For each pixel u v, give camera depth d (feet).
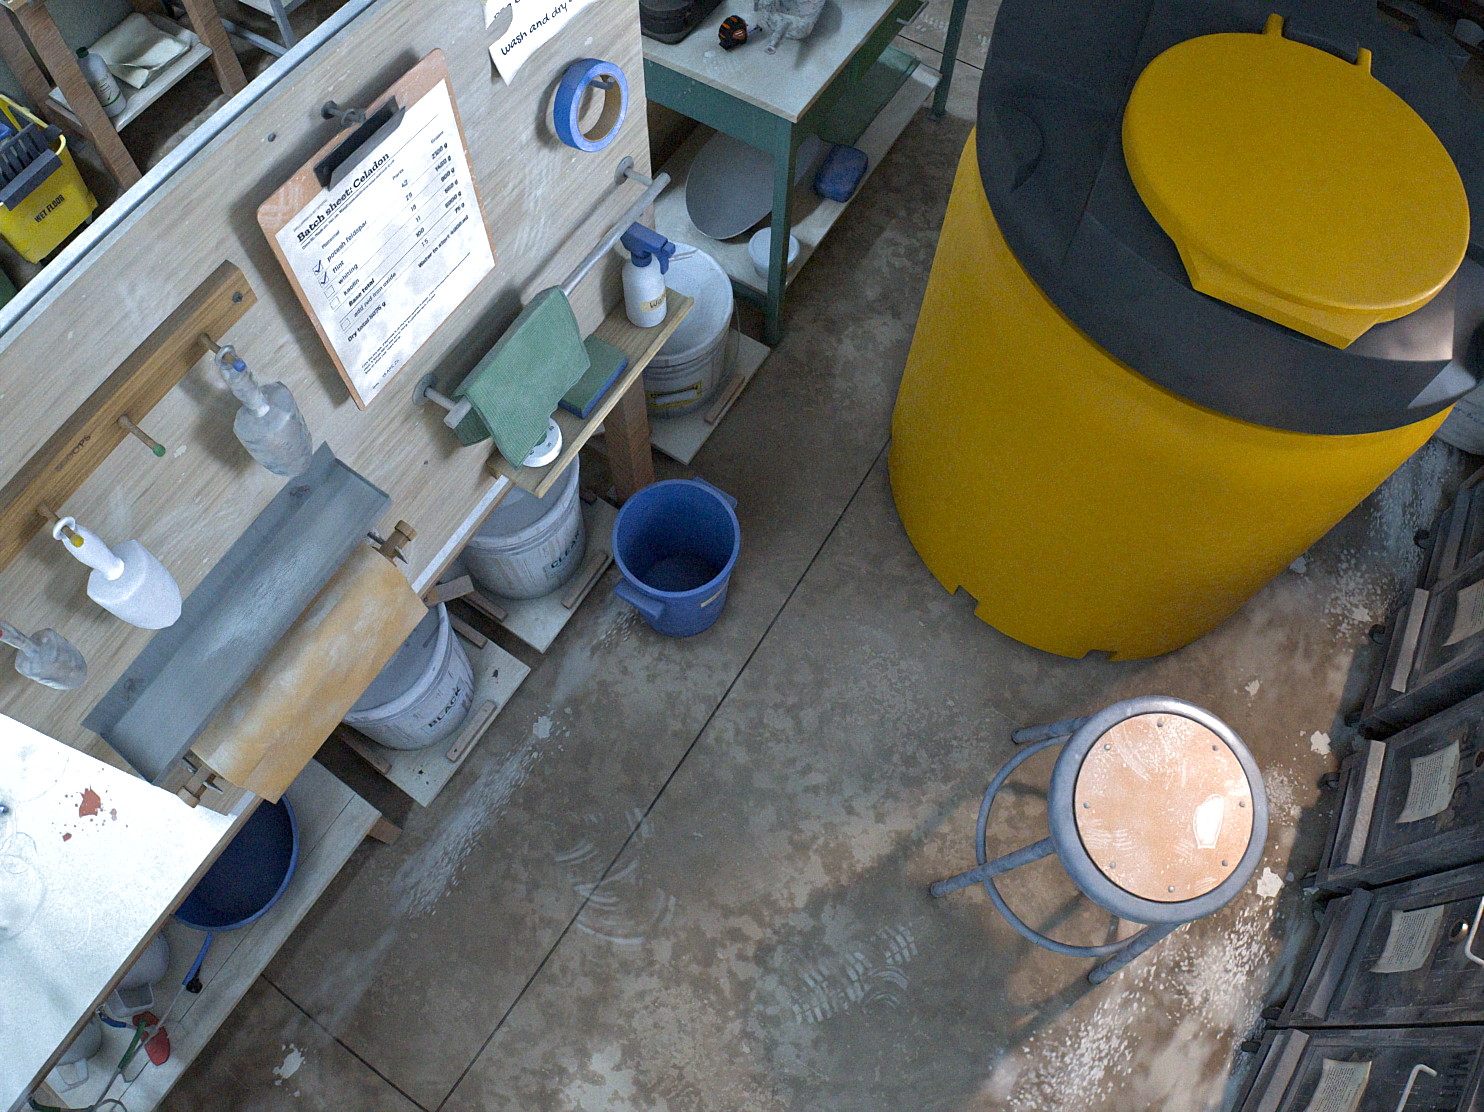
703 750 6.884
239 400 3.069
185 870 4.114
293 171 2.840
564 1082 5.697
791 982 6.038
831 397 8.400
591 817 6.635
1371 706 6.510
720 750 6.883
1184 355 4.319
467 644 6.990
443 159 3.277
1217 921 6.113
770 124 6.700
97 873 4.080
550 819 6.626
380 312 3.356
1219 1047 5.660
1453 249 3.981
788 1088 5.674
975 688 7.084
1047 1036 5.784
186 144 2.564
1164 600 6.104
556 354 4.259
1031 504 5.908
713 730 6.960
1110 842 4.703
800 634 7.332
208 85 10.576
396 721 5.812
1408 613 6.459
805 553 7.672
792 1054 5.789
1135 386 4.756
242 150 2.632
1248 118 4.389
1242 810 4.747
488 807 6.665
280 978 5.995
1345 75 4.568
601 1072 5.735
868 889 6.353
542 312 4.087
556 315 4.155
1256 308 3.923
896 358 8.595
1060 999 5.908
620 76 3.920
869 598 7.471
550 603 7.156
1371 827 5.622
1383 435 4.583
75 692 2.914
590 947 6.168
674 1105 5.624
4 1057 3.595
